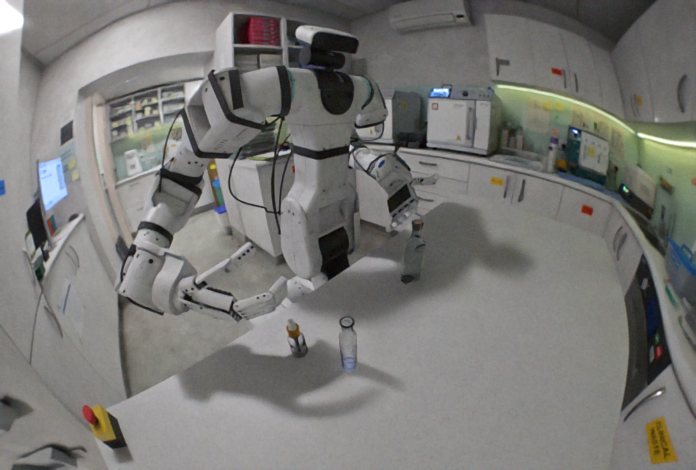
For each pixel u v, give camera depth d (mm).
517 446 157
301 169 570
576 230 668
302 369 333
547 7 546
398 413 258
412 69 1926
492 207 905
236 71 346
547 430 152
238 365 334
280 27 1335
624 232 512
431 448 202
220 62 1324
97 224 1154
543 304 388
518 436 172
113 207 2101
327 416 261
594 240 582
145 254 278
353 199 676
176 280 280
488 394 254
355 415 261
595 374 180
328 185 574
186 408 245
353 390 297
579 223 939
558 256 535
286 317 438
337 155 550
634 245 380
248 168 1550
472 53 1452
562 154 1270
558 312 356
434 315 419
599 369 182
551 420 164
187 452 175
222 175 2034
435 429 226
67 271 572
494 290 458
